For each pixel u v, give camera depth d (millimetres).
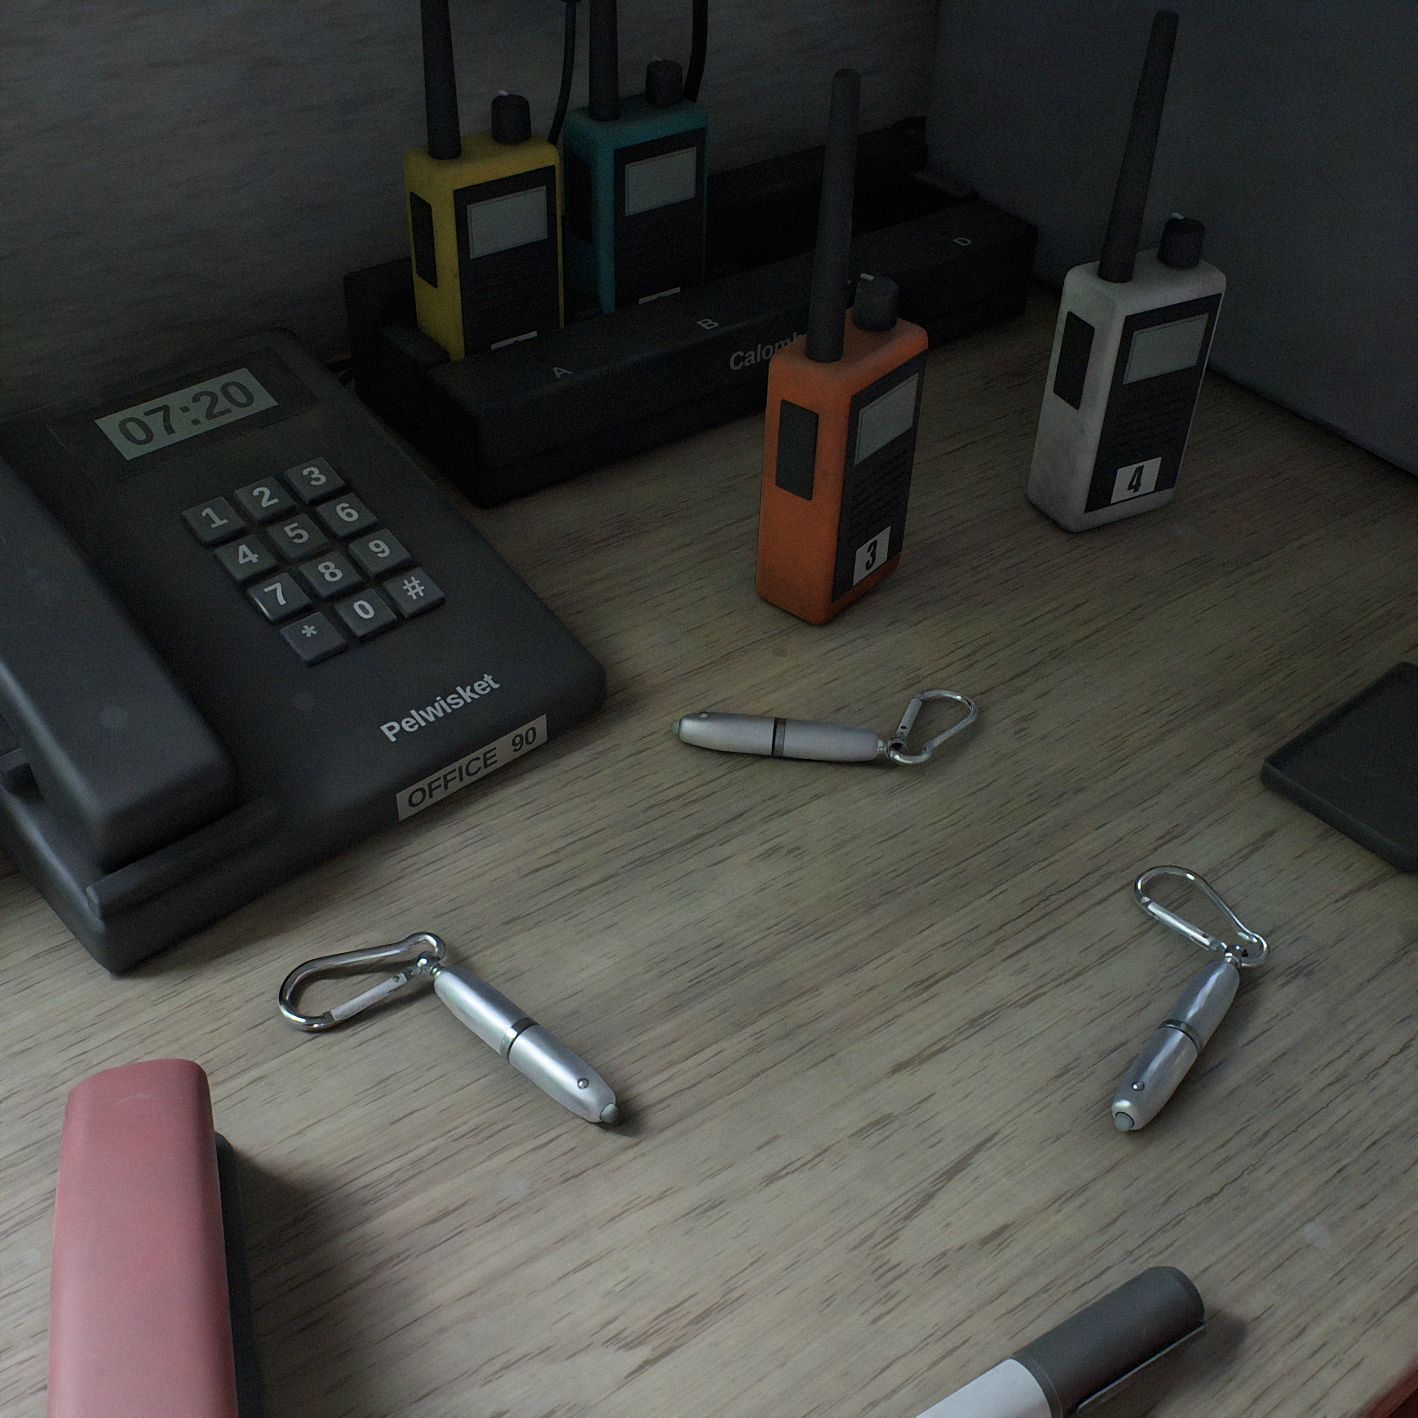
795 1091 460
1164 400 648
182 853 479
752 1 815
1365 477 716
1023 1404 376
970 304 791
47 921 499
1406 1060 475
